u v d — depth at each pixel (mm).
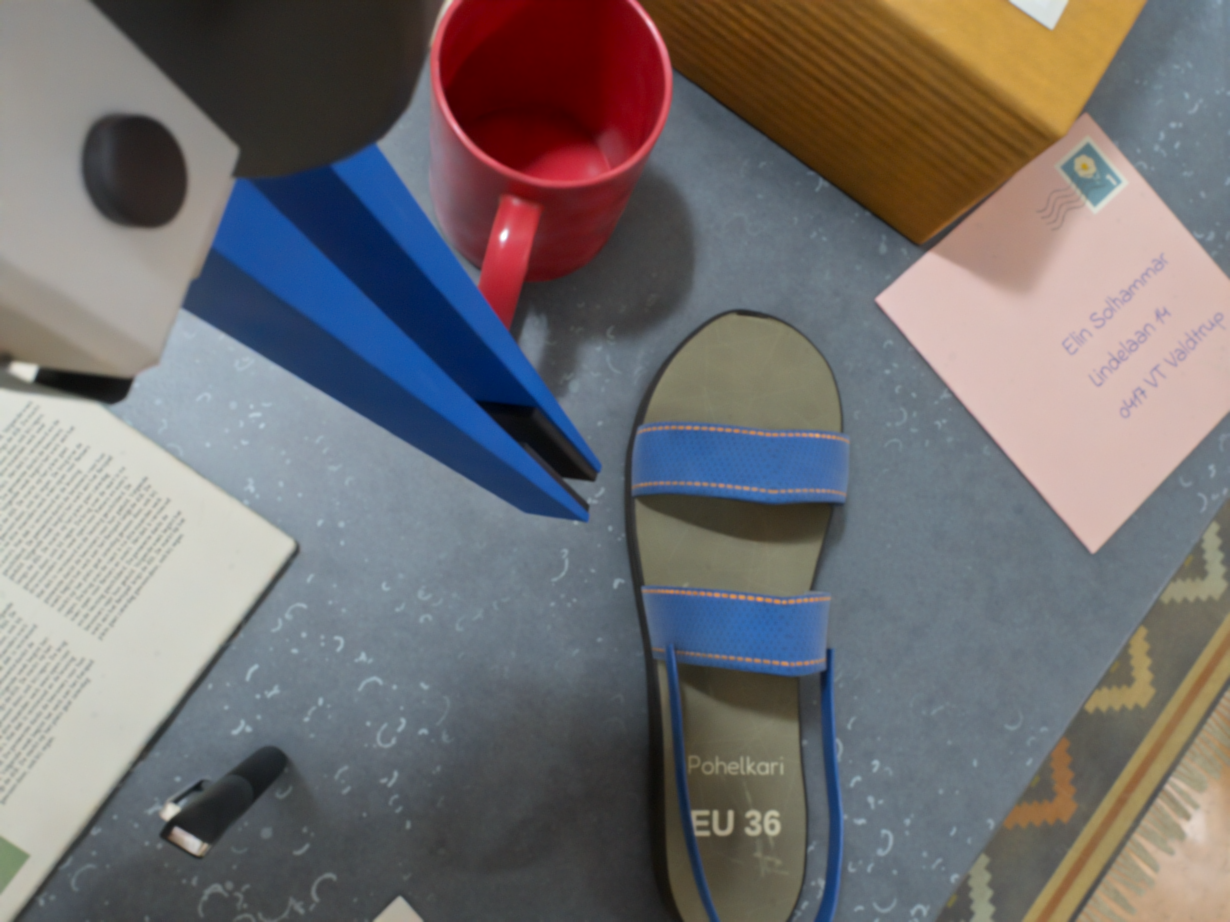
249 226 93
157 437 389
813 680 423
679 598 368
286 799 379
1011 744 435
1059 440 458
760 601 352
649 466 393
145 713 367
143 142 54
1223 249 492
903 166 418
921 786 425
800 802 393
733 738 394
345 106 56
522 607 405
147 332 58
